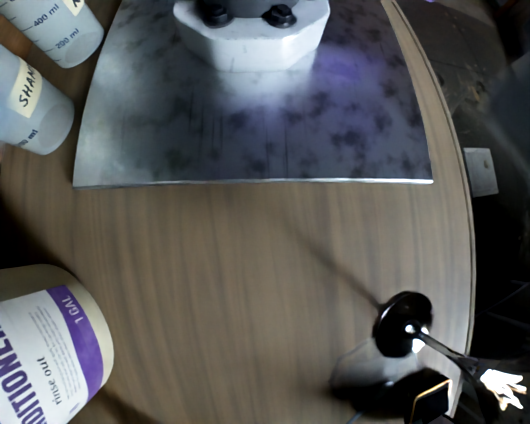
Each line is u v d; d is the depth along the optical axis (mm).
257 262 194
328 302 192
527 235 1119
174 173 185
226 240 195
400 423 179
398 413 181
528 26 902
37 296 124
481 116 1184
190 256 193
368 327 190
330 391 184
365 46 202
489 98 1206
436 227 200
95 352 149
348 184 201
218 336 187
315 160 189
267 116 191
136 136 187
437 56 1215
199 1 153
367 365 187
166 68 194
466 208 205
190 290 190
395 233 198
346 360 187
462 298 194
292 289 192
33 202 193
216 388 182
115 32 198
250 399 182
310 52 198
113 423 172
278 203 198
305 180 189
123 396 177
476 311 924
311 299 192
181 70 194
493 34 1309
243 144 188
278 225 197
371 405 179
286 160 188
